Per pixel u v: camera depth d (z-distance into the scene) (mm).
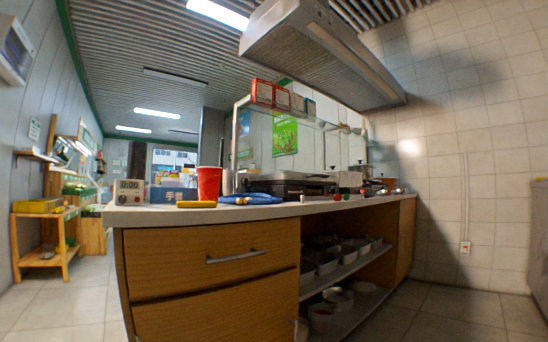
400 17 1810
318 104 2764
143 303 359
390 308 1223
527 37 888
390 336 920
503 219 1101
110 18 1686
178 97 4146
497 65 1123
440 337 796
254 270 547
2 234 833
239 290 510
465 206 1365
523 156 1006
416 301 1243
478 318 836
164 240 404
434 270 1497
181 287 414
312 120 1445
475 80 1292
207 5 1760
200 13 1964
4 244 842
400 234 1373
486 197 1230
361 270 1521
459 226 1386
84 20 1573
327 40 1082
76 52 1982
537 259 690
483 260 1178
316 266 914
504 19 1003
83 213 1928
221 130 5010
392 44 1920
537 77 879
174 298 407
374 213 1497
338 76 1514
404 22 1781
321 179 979
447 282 1382
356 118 2299
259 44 1156
